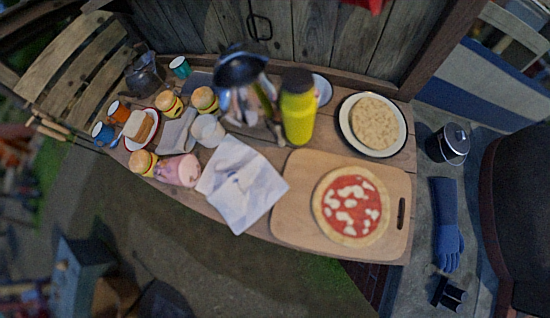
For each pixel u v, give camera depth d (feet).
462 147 1.244
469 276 0.900
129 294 2.153
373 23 1.146
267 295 2.792
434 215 1.307
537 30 0.720
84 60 1.288
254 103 1.168
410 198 1.161
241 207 1.235
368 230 1.064
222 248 3.338
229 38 1.698
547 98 0.954
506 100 1.411
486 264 0.903
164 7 1.387
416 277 1.041
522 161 0.875
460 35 0.828
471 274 0.904
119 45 2.307
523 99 1.227
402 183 1.228
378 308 1.180
